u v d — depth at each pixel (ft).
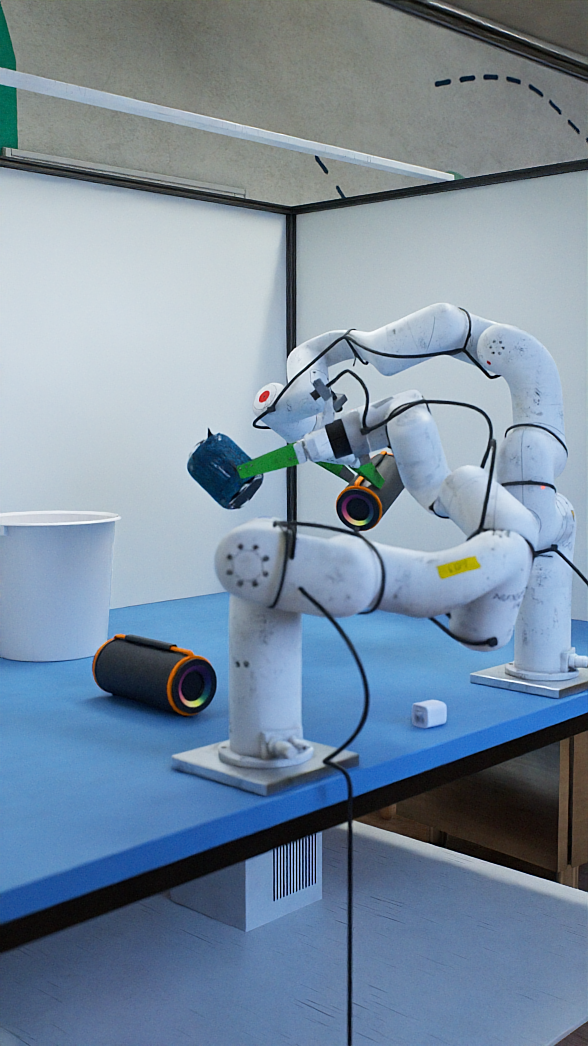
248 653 5.022
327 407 6.242
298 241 10.469
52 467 8.856
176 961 7.787
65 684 6.783
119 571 9.373
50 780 5.029
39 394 8.733
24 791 4.885
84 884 4.116
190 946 8.004
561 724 6.429
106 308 9.122
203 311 9.837
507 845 10.537
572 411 8.736
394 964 7.740
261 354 10.352
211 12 13.519
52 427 8.834
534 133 18.109
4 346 8.496
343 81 15.104
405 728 5.836
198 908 8.543
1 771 5.155
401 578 4.910
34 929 4.016
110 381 9.193
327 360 7.210
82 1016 7.086
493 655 7.560
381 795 5.335
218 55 13.632
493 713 6.121
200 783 4.984
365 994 7.344
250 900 8.224
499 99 17.433
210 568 10.075
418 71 16.116
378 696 6.486
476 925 8.321
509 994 7.342
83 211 8.913
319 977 7.565
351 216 10.038
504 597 5.034
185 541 9.853
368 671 7.105
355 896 8.819
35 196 8.603
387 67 15.671
